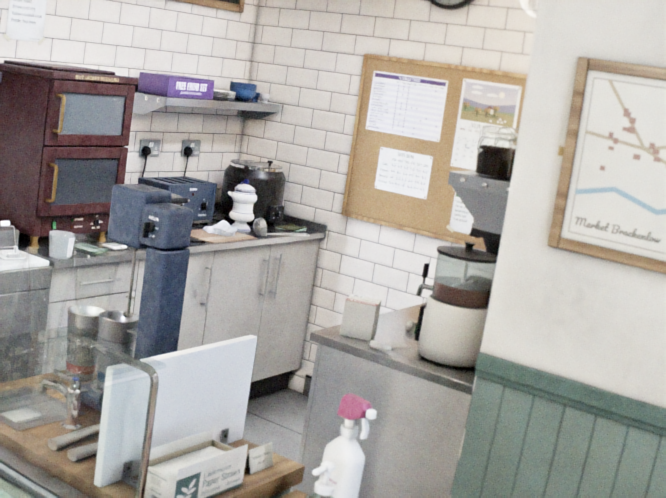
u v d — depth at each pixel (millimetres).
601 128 2339
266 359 4937
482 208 2709
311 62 5082
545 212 2466
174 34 4860
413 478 2879
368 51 4840
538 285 2487
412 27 4659
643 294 2290
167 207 2077
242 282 4645
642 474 2294
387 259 4817
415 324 3292
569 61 2400
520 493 2532
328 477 1653
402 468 2905
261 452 1963
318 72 5057
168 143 4991
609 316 2353
